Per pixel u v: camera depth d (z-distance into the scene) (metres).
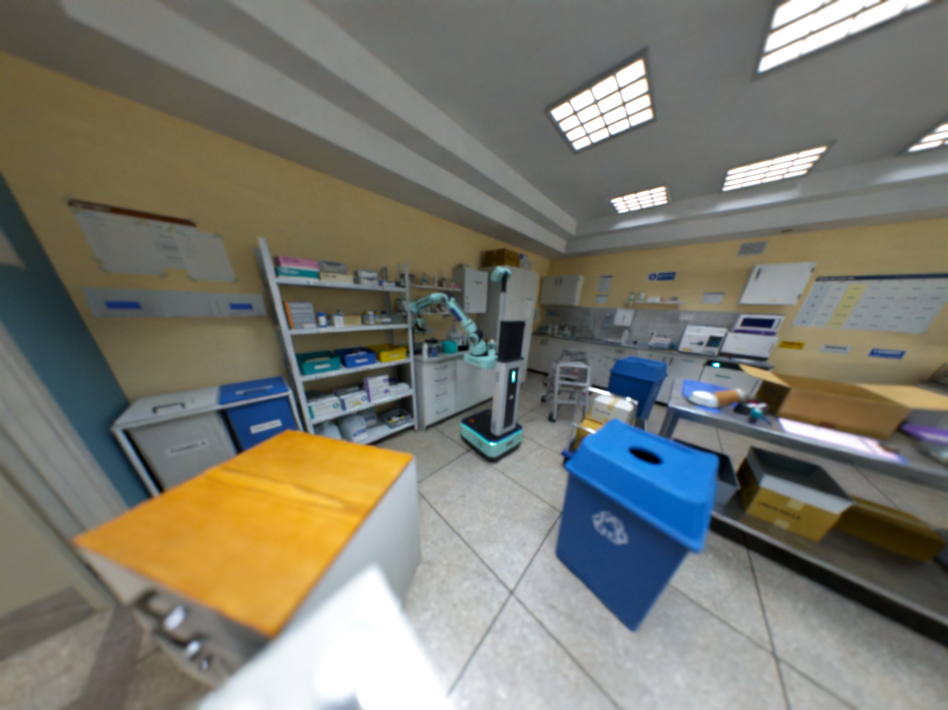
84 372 1.101
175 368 1.480
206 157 1.359
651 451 1.070
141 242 1.275
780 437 1.118
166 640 0.571
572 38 1.144
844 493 1.189
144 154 1.215
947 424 2.029
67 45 0.901
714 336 2.923
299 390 1.628
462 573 1.232
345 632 0.361
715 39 1.124
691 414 1.336
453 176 2.065
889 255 2.298
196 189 1.362
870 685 0.910
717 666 0.943
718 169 2.142
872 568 1.121
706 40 1.130
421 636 0.995
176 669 0.882
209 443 1.396
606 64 1.259
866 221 2.236
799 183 2.196
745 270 2.958
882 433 1.083
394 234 2.276
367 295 2.238
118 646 0.933
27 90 0.985
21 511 0.830
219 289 1.530
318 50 1.106
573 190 2.632
